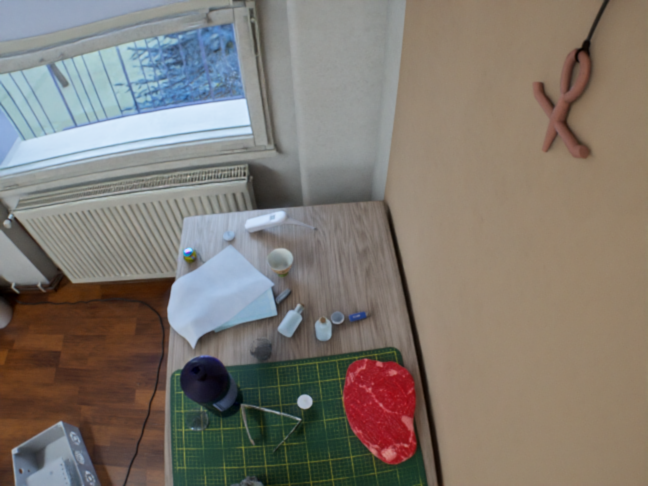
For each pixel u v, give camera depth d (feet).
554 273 1.293
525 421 1.482
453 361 2.485
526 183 1.450
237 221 4.118
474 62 1.746
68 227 5.025
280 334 3.388
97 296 6.408
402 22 2.859
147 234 5.360
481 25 1.579
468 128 1.964
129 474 4.650
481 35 1.605
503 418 1.709
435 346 2.891
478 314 2.050
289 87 4.217
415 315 3.465
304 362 3.229
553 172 1.244
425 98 2.610
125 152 4.519
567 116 1.101
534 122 1.319
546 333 1.353
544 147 1.219
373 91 4.035
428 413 3.126
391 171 3.979
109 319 6.149
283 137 4.793
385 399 2.972
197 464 2.706
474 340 2.116
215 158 4.787
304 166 4.859
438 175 2.550
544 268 1.364
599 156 0.970
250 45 3.588
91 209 4.764
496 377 1.816
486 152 1.789
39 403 5.171
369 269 3.753
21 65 3.228
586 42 0.878
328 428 2.901
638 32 0.742
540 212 1.366
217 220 4.132
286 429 2.899
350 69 3.796
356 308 3.521
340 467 2.713
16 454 4.342
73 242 5.308
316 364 3.218
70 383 5.425
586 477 1.015
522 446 1.484
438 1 2.027
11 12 2.731
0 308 5.804
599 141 0.958
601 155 0.959
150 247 5.565
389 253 3.853
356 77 3.879
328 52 3.617
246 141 4.591
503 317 1.742
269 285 3.606
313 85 3.920
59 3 2.735
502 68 1.483
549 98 1.186
